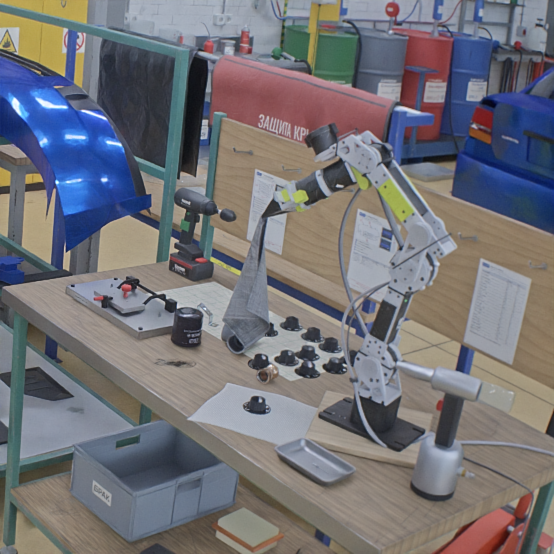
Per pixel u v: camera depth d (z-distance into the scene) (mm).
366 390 2150
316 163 2726
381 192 2035
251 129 2928
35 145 3254
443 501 1939
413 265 2016
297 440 2115
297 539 2888
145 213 3759
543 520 2196
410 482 2005
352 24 7908
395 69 8118
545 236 2137
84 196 3229
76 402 3744
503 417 2289
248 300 2211
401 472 2042
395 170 2053
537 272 2167
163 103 3772
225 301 2886
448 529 1897
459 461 1917
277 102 3271
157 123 3818
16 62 3662
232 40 7983
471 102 8811
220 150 3057
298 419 2244
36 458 3364
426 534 1855
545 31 9829
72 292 2843
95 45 4259
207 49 7731
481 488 1987
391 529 1843
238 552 2819
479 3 8843
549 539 3113
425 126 8567
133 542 2845
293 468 2045
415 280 2027
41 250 5892
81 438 3498
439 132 8962
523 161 5231
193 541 2862
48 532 2906
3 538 3162
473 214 2304
